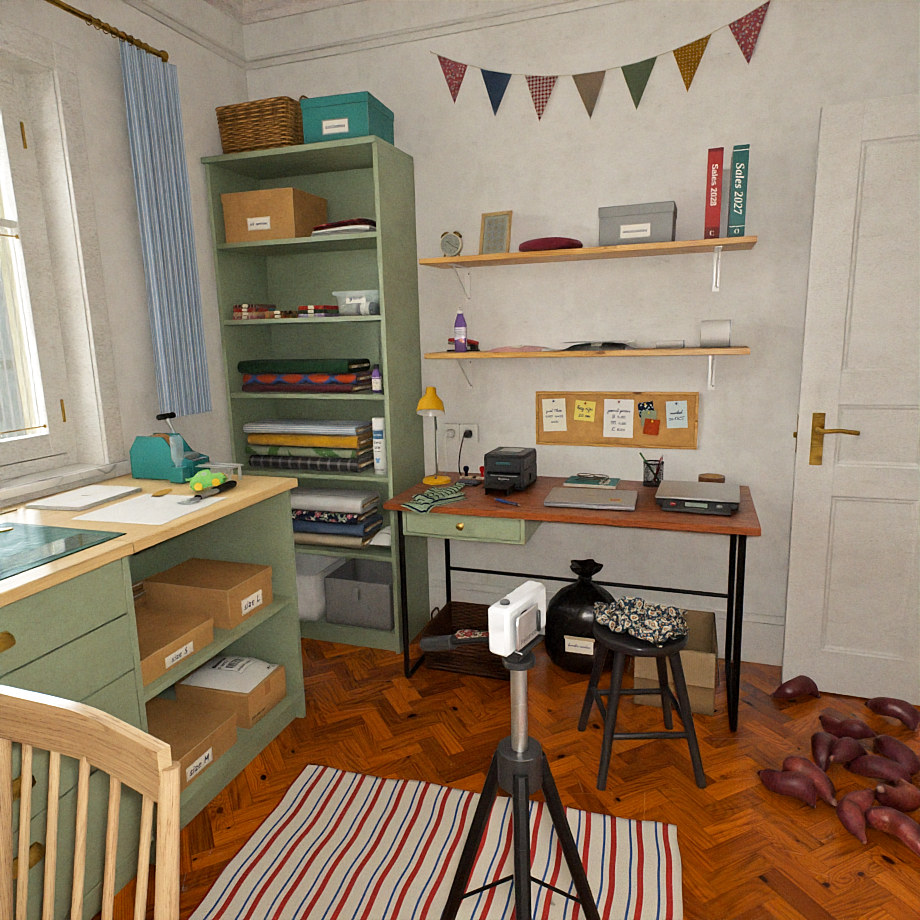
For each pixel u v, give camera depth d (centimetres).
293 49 304.0
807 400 242.6
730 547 271.8
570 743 231.7
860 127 223.3
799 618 256.9
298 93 306.9
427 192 295.2
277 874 179.3
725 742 230.5
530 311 289.5
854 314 233.9
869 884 173.0
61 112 224.5
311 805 204.2
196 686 233.0
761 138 249.9
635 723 242.3
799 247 252.1
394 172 275.0
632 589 296.6
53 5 222.4
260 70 311.1
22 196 226.0
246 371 304.0
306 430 298.2
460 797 205.0
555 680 272.6
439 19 280.5
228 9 298.7
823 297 235.2
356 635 306.3
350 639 307.8
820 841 187.0
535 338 290.9
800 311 255.7
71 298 237.0
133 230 254.9
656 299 271.8
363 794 207.9
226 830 196.5
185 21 277.0
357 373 289.3
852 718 227.0
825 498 246.4
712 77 251.7
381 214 265.2
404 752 229.3
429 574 329.2
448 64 281.0
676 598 290.9
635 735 208.3
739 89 249.5
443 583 326.1
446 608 308.9
